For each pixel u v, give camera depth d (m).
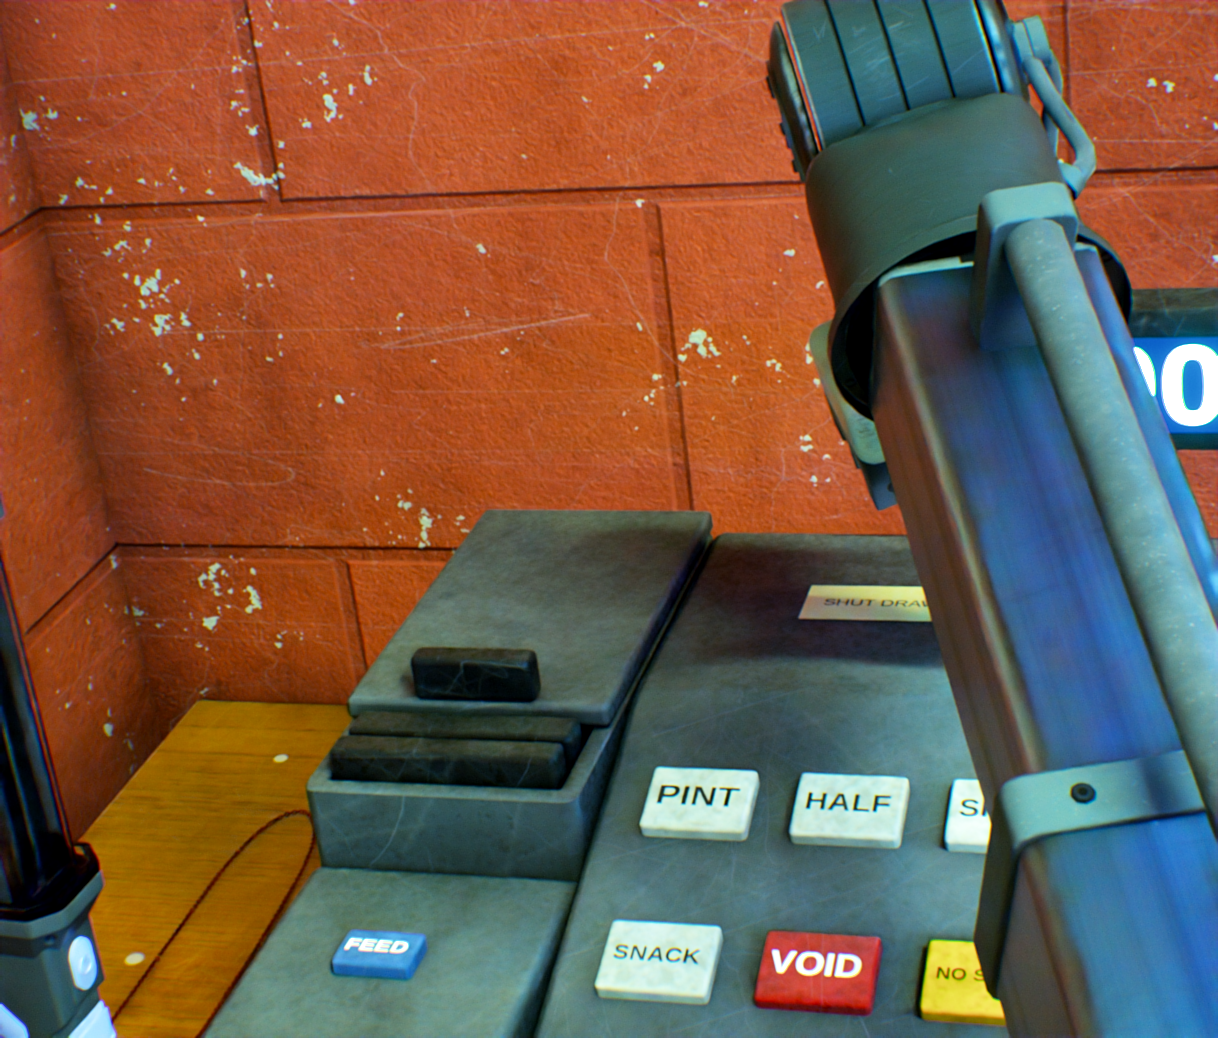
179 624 1.332
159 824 1.221
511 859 0.854
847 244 0.627
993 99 0.641
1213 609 0.528
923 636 0.913
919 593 0.947
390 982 0.800
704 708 0.886
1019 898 0.496
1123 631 0.526
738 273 1.146
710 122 1.116
